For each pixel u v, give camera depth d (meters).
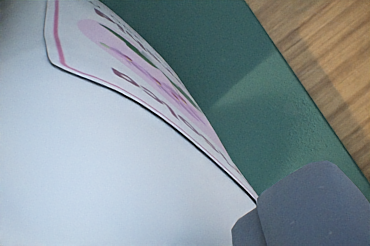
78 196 0.076
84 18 0.141
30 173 0.079
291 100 0.213
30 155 0.080
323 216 0.057
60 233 0.074
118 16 0.189
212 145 0.115
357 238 0.054
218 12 0.201
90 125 0.086
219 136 0.212
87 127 0.085
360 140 0.224
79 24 0.134
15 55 0.106
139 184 0.080
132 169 0.081
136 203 0.077
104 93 0.096
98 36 0.131
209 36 0.203
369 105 0.221
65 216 0.075
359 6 0.211
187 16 0.200
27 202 0.076
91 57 0.110
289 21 0.209
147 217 0.077
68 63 0.101
